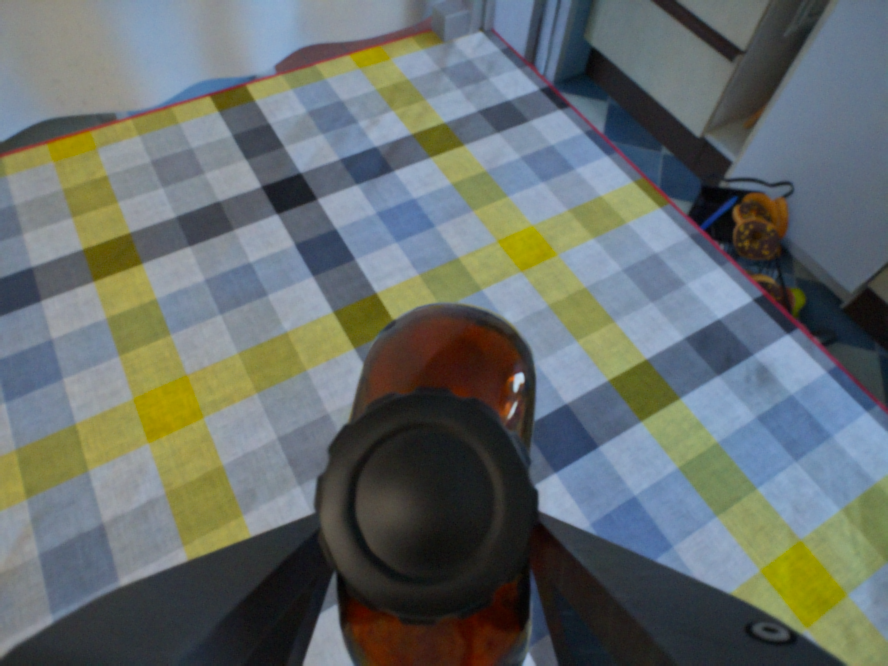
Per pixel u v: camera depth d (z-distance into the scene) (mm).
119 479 466
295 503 463
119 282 566
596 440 502
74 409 496
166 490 464
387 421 83
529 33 2014
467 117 717
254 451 483
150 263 580
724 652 70
